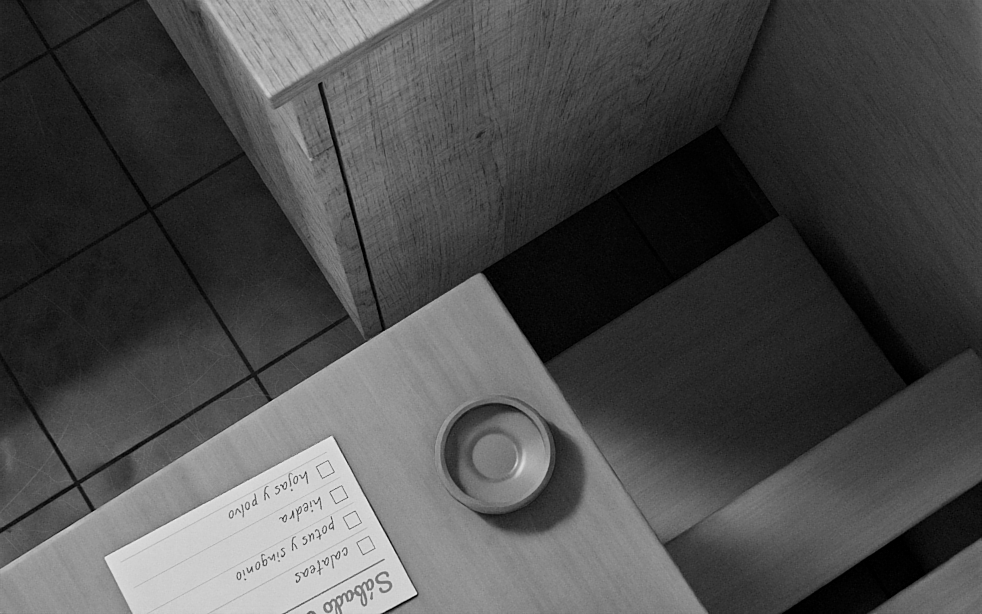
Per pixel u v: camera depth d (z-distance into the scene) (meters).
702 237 1.906
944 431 1.440
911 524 1.426
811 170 1.650
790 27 1.497
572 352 1.665
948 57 1.262
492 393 1.119
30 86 1.933
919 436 1.439
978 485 1.527
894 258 1.586
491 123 1.312
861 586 1.832
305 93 1.053
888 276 1.626
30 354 1.874
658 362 1.664
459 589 1.094
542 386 1.120
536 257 1.900
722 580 1.415
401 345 1.124
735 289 1.679
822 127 1.562
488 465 1.101
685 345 1.667
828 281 1.681
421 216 1.422
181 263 1.895
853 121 1.490
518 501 1.082
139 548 1.095
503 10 1.118
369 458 1.110
